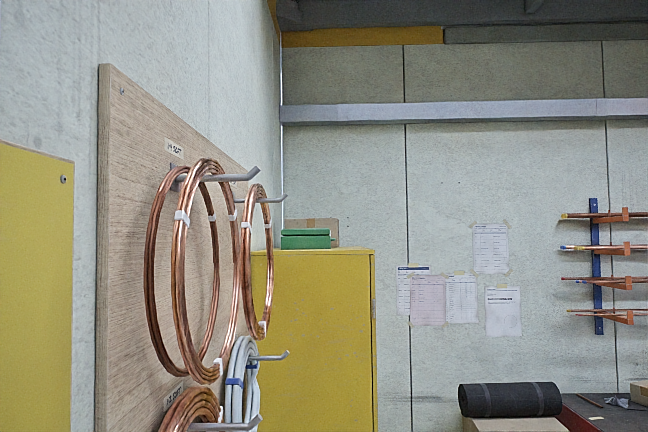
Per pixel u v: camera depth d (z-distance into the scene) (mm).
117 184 625
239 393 1162
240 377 1182
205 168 775
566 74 2702
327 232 1885
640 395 2413
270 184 2234
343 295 1642
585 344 2621
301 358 1634
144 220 711
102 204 603
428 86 2716
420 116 2606
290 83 2734
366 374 1626
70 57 551
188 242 922
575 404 2426
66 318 502
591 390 2607
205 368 744
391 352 2642
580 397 2530
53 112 516
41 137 494
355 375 1627
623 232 2648
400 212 2681
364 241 2677
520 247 2657
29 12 478
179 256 637
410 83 2719
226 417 1128
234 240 1010
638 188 2658
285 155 2713
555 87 2699
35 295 451
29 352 441
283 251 1655
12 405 417
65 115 539
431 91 2714
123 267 639
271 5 2368
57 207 489
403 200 2685
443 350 2636
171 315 821
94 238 599
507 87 2705
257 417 815
